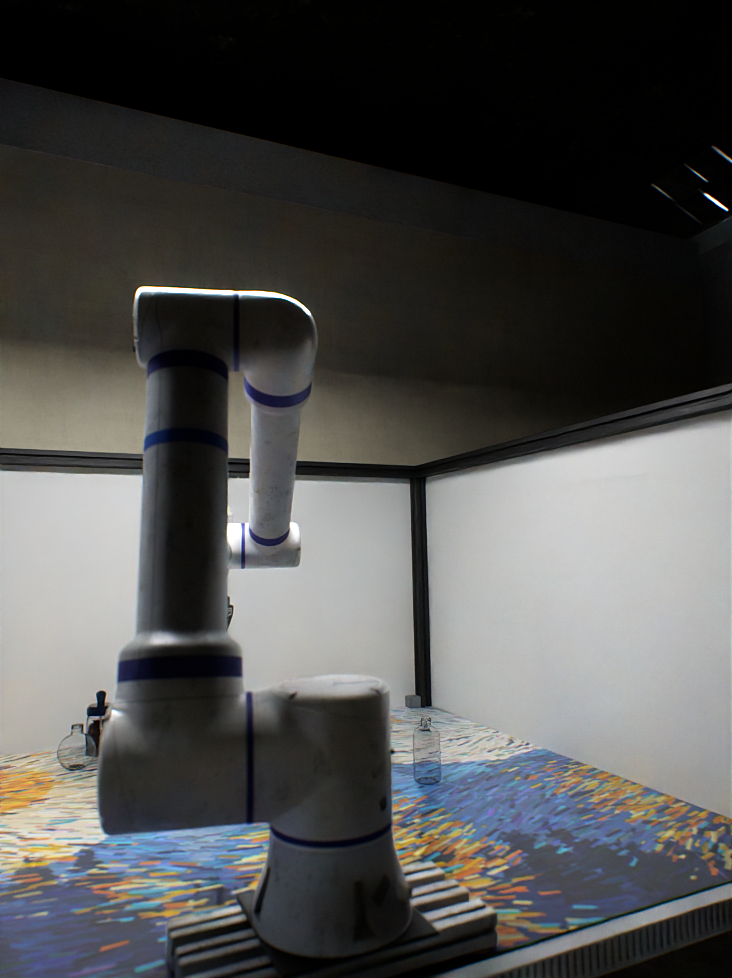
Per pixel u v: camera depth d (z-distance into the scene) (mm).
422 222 2567
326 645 2175
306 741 820
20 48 2358
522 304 2728
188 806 789
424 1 2190
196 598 871
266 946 799
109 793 769
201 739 803
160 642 831
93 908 986
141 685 816
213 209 2246
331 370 2362
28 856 1165
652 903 971
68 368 2018
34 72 2475
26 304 1988
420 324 2526
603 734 1567
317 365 2342
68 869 1113
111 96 2610
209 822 809
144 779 777
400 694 2265
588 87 2609
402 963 818
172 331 979
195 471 920
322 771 813
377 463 2399
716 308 3084
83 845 1206
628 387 2916
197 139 2242
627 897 989
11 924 947
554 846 1166
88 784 1535
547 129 2863
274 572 2128
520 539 1860
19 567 1837
